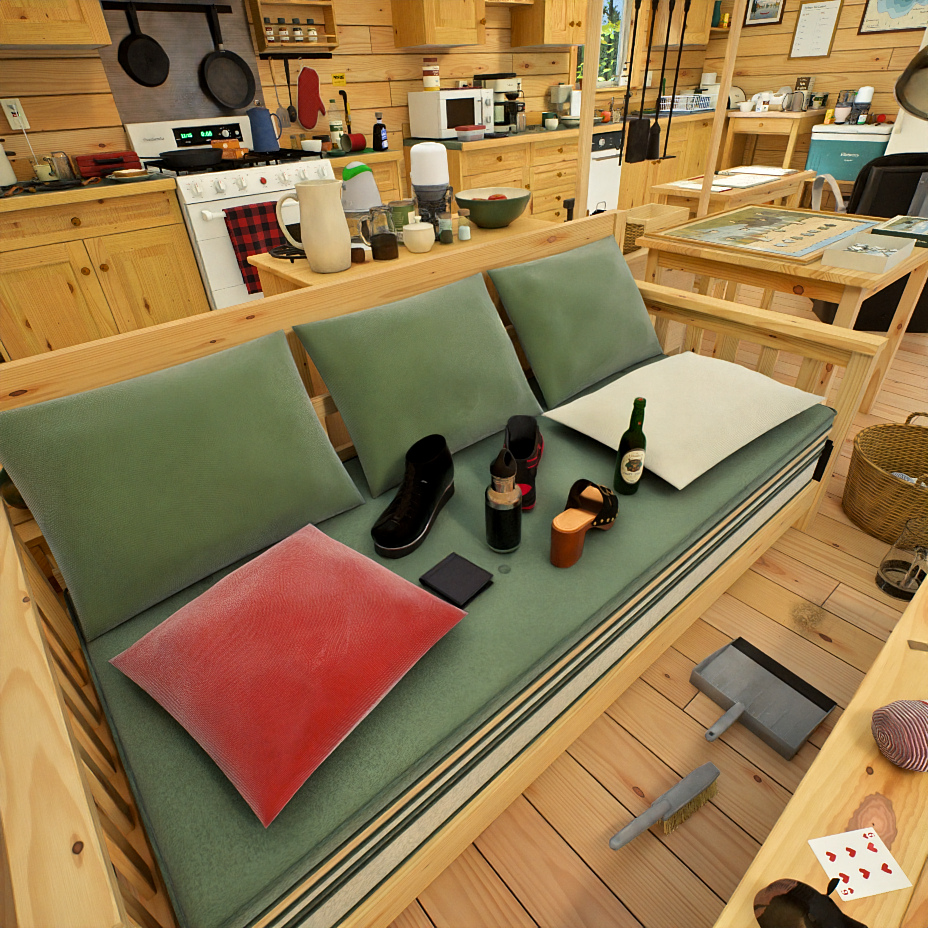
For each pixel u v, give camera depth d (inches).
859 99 173.19
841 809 28.30
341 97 133.55
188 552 39.61
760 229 80.60
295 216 111.91
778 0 190.22
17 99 97.41
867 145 174.01
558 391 62.26
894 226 74.35
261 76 121.09
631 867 41.10
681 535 44.87
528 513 47.54
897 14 170.05
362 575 36.90
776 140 206.75
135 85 107.94
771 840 27.29
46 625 41.66
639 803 44.68
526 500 46.86
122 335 42.30
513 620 38.21
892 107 179.28
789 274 68.69
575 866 41.29
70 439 37.50
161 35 107.48
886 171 105.69
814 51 188.29
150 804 29.37
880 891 25.41
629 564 42.15
